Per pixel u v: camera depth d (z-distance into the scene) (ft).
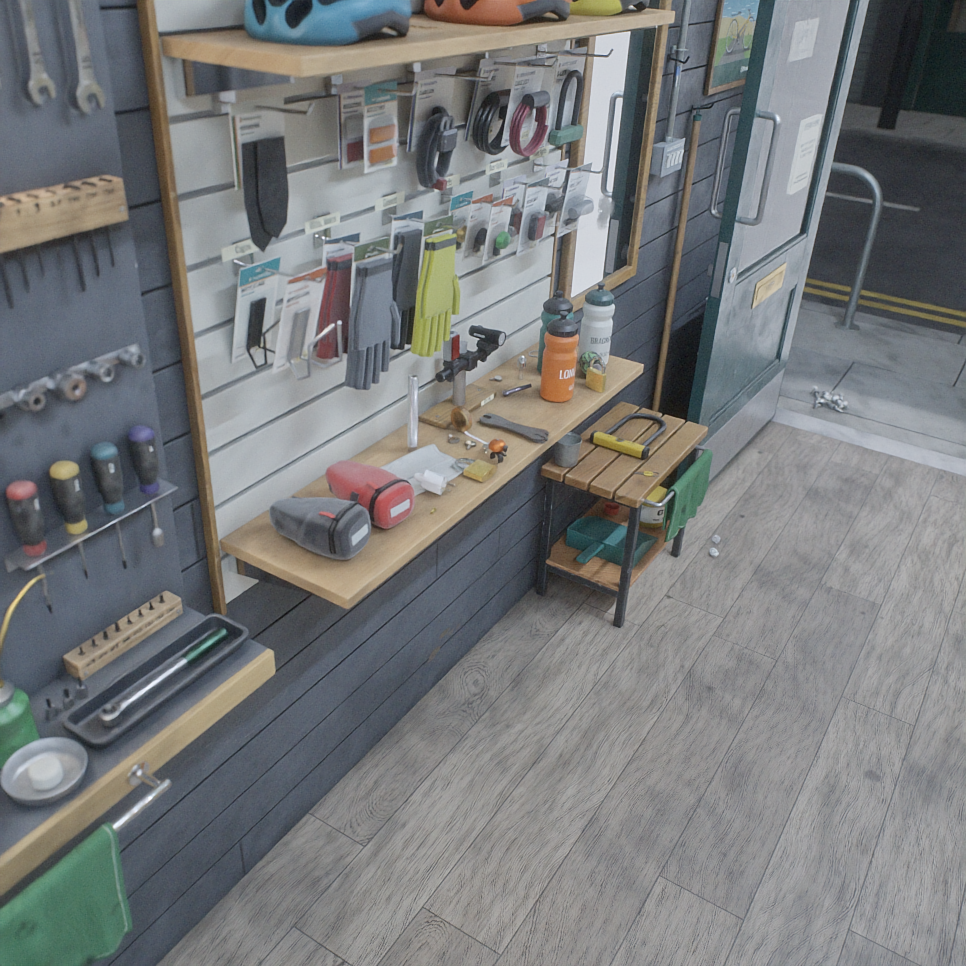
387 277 5.078
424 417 6.424
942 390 14.183
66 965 3.800
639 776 7.509
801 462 12.067
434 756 7.587
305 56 3.572
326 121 4.864
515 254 7.002
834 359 15.022
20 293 3.700
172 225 4.234
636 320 9.720
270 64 3.639
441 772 7.450
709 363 9.908
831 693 8.430
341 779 7.344
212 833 6.071
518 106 5.724
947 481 11.821
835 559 10.236
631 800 7.300
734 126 10.450
